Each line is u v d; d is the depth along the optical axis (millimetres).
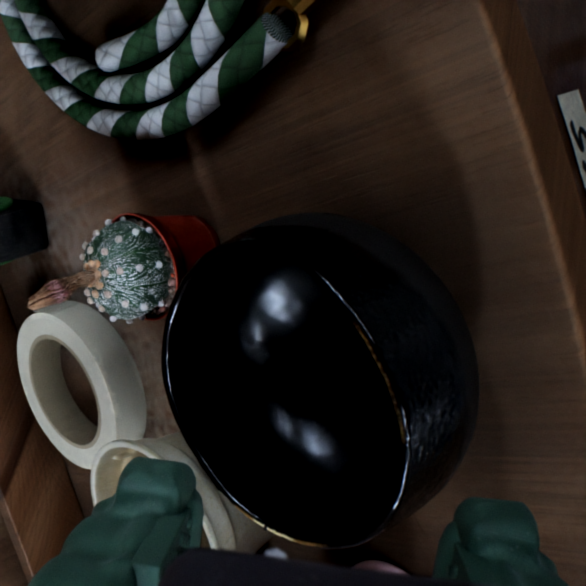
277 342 337
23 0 421
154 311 380
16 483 592
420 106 263
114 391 475
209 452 326
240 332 338
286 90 313
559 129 246
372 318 228
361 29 271
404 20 255
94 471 394
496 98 237
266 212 348
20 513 592
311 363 332
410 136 271
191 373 331
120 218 372
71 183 473
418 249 286
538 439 266
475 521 135
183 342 324
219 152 360
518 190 242
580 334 240
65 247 505
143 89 366
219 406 337
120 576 131
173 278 359
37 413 566
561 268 238
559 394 253
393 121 275
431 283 243
